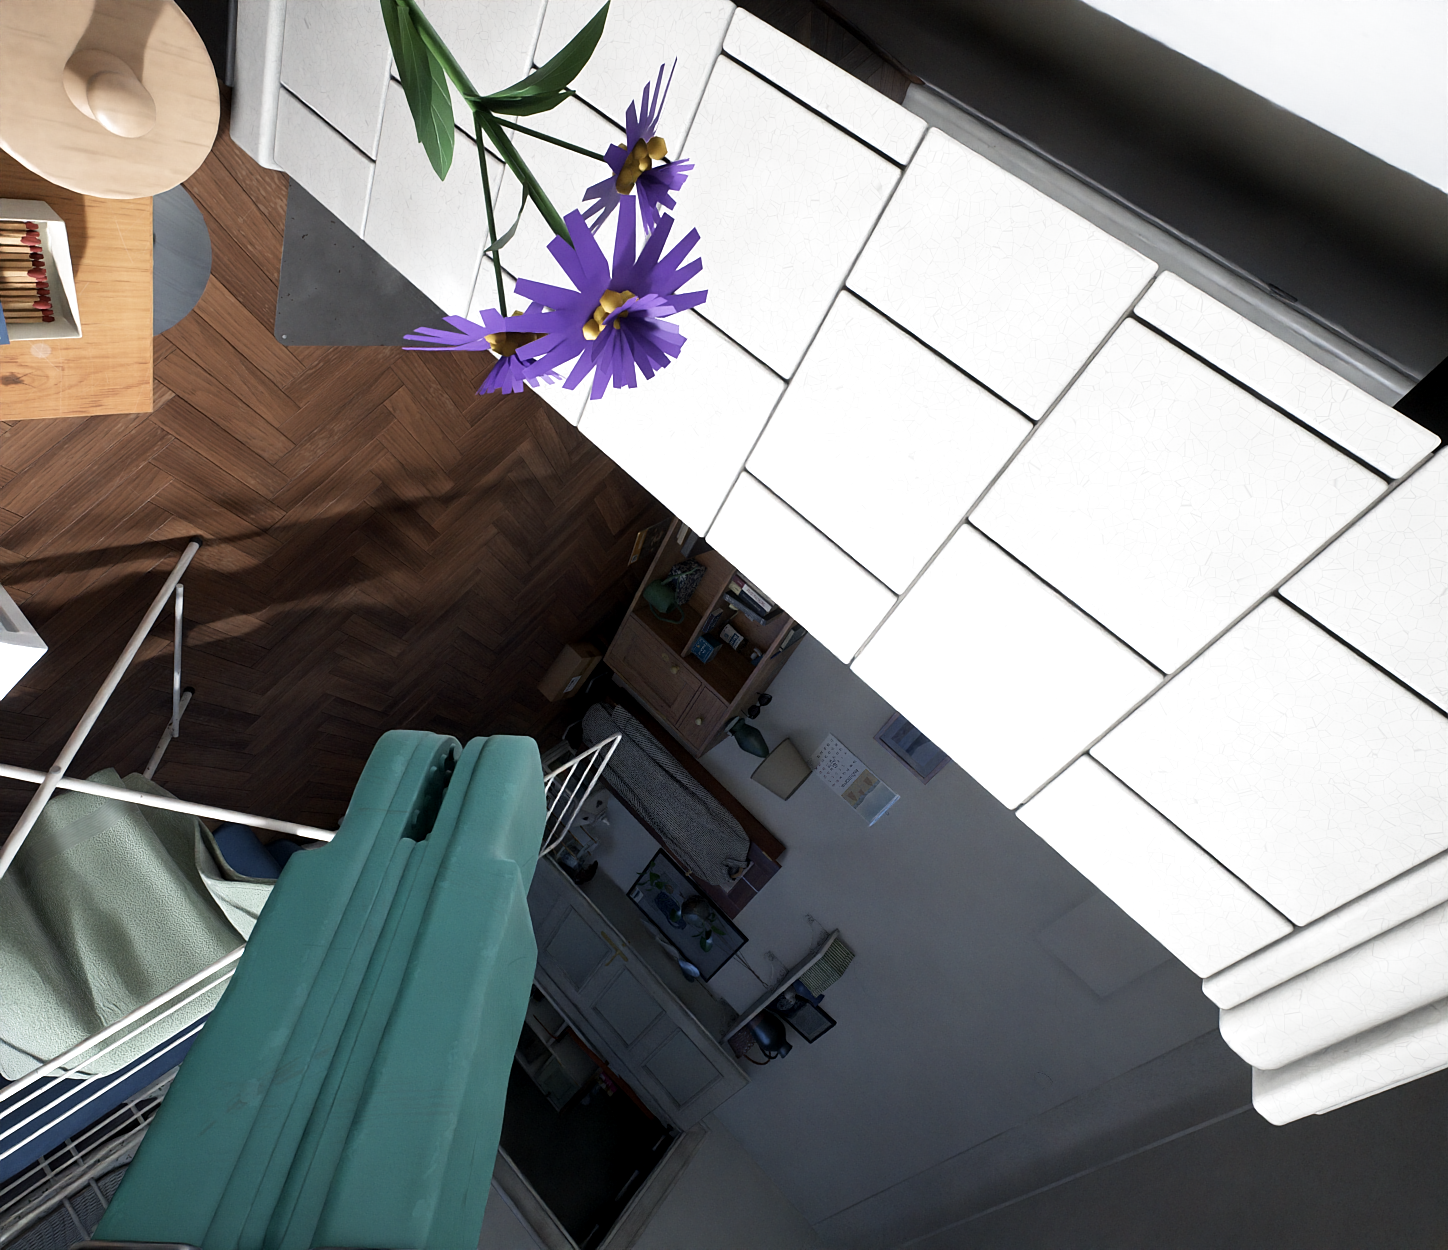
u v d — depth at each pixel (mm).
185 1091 83
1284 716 638
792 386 796
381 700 2642
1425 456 543
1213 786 686
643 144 197
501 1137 6366
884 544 792
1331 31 426
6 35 247
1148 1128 3066
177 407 1414
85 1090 1106
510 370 213
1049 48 896
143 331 424
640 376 899
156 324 1046
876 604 818
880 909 3634
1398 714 595
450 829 111
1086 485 669
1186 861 719
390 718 2772
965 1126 3748
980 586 749
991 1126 3657
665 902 4504
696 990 4613
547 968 5008
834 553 827
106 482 1410
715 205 782
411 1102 84
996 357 678
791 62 699
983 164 639
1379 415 548
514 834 118
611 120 833
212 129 306
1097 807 751
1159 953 2936
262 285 1378
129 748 1909
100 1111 1112
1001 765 794
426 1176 79
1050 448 676
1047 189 2378
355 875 104
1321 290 1513
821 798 3630
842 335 750
